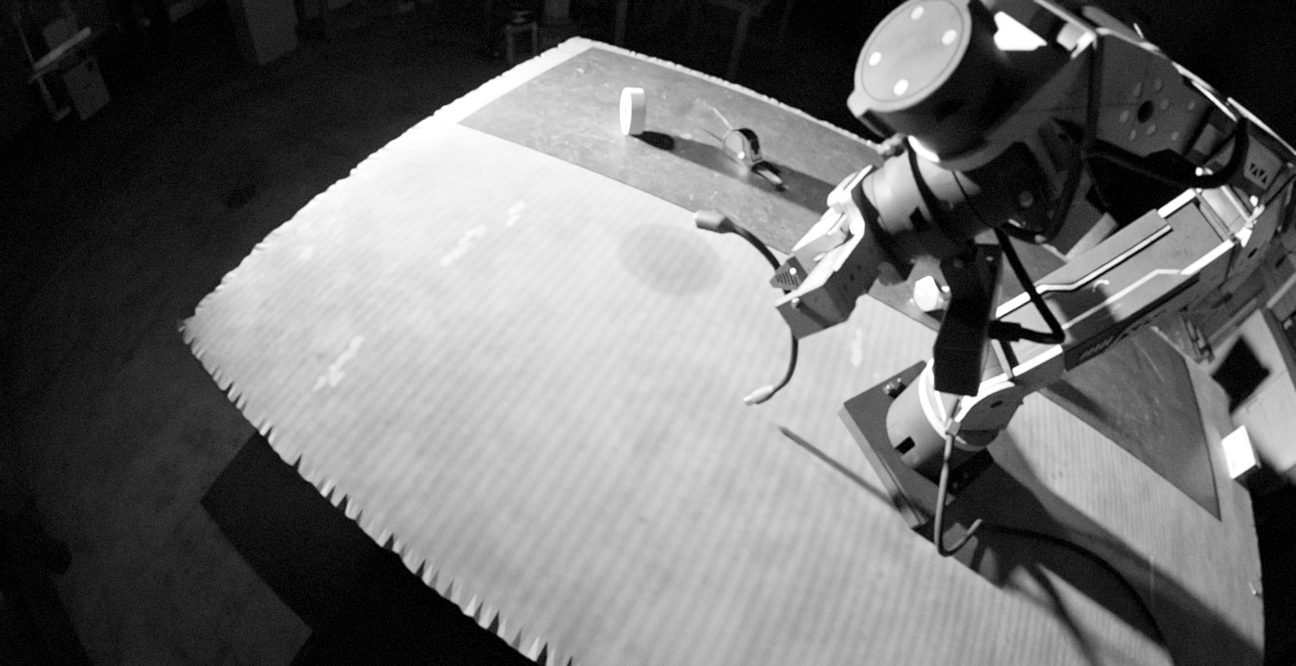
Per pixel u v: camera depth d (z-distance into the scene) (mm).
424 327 459
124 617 788
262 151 2123
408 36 3146
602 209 591
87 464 1009
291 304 454
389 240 524
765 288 543
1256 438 973
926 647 324
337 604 1015
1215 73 1617
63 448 1001
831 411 457
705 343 487
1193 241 192
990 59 128
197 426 1214
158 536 975
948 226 206
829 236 243
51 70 1881
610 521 373
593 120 717
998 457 443
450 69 2765
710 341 490
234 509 1090
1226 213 167
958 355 204
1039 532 391
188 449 1162
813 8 5005
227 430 1233
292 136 2217
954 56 129
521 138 668
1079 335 256
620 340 477
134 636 770
